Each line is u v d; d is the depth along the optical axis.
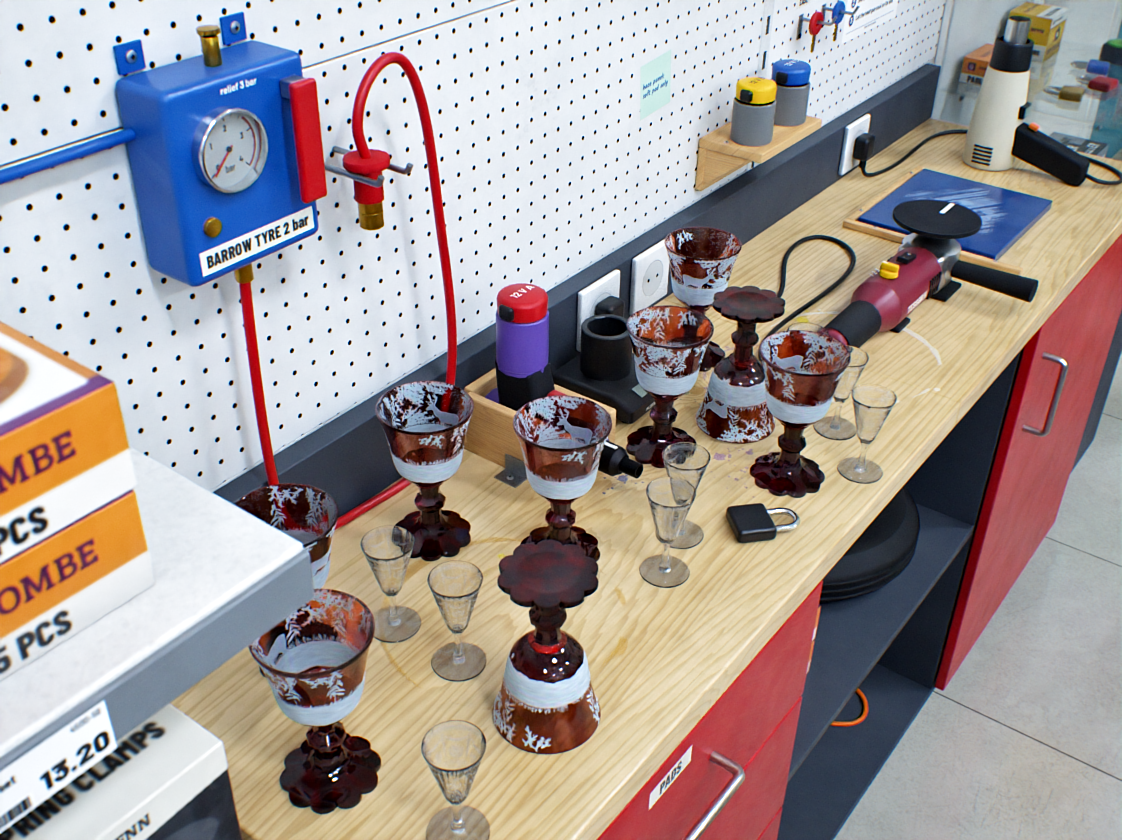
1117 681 2.324
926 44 2.247
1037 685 2.313
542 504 1.292
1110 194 2.018
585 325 1.432
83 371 0.553
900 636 2.129
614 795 0.977
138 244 0.975
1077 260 1.807
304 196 0.990
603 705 1.054
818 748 2.024
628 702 1.058
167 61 0.937
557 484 1.133
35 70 0.853
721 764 1.148
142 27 0.910
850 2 1.912
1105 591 2.541
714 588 1.184
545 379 1.305
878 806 2.071
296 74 0.966
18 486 0.524
